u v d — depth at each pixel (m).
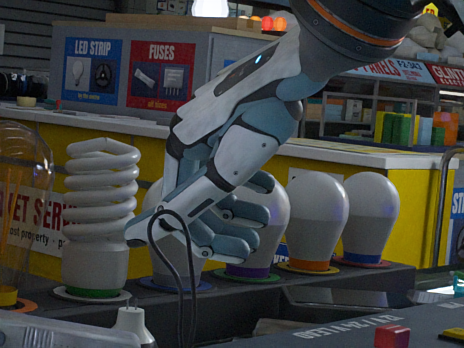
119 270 0.709
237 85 0.531
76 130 4.577
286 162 3.839
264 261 0.833
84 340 0.488
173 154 0.545
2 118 4.914
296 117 0.524
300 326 0.715
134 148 0.720
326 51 0.500
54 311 0.664
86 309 0.678
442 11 0.500
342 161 3.656
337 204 0.883
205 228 0.575
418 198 3.731
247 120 0.521
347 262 0.957
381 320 0.540
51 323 0.495
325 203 0.878
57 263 4.662
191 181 0.537
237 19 5.010
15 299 0.659
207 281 0.814
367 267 0.943
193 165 0.551
